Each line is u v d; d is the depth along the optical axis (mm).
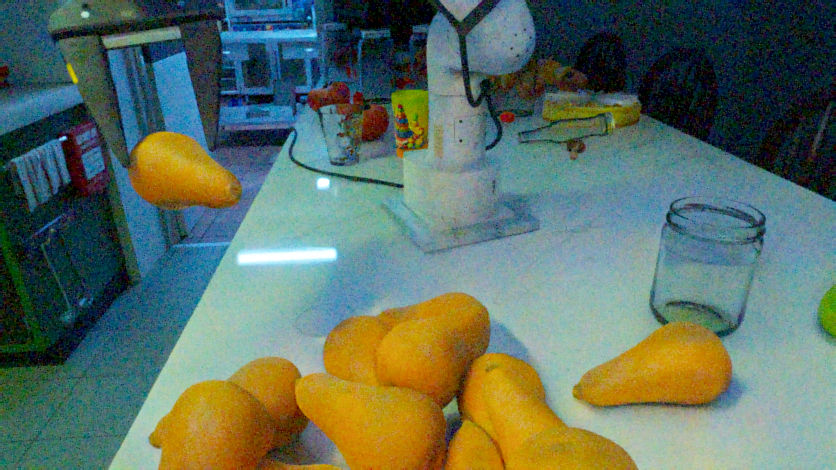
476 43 599
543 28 2616
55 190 1923
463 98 715
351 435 330
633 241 743
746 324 558
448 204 754
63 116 2108
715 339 429
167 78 2886
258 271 688
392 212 821
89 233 2256
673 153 1116
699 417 441
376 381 427
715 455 406
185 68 3195
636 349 449
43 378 1963
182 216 3022
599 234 766
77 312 2141
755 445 413
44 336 1927
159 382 496
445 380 379
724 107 2830
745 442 416
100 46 456
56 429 1730
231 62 7045
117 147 434
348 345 443
